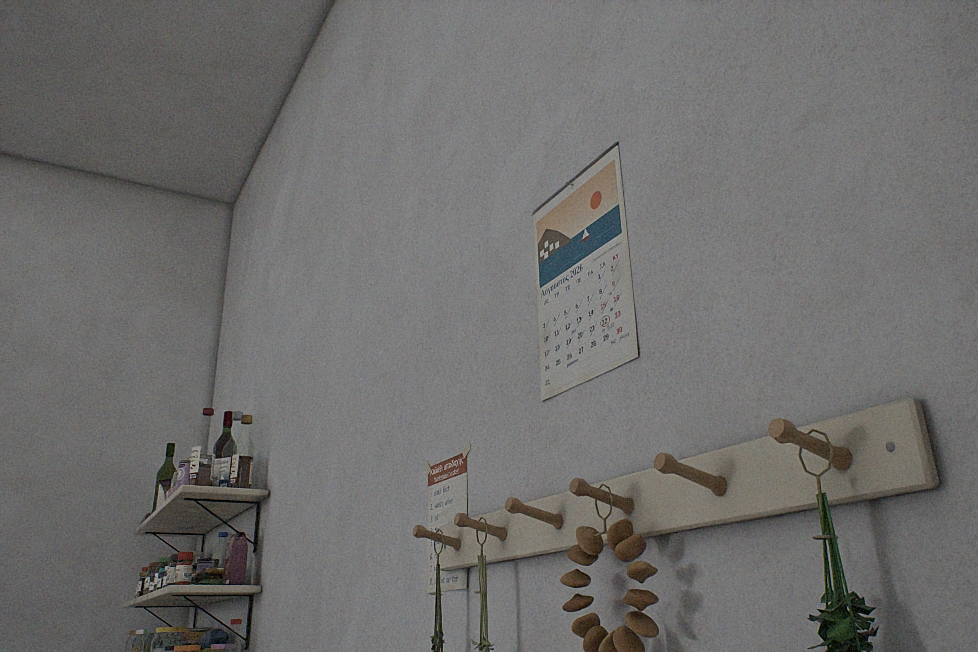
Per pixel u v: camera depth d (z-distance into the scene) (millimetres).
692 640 781
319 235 2317
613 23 1091
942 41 646
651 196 954
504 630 1087
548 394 1079
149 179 3643
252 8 2667
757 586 722
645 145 981
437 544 1307
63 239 3427
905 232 648
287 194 2804
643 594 765
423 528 1186
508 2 1409
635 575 782
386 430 1597
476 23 1524
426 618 1303
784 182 771
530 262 1188
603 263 1016
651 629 767
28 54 2848
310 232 2419
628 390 933
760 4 841
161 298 3550
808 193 743
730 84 862
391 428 1574
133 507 3211
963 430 581
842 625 578
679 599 806
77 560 3053
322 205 2342
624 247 982
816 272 720
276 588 2118
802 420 708
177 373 3474
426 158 1644
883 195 672
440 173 1563
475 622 1160
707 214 861
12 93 3049
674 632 804
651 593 773
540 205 1184
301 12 2689
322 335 2119
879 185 677
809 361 711
